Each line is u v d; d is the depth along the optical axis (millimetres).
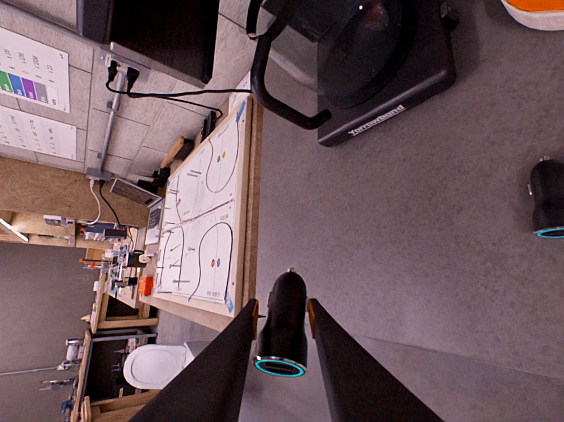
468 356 221
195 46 279
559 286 186
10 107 988
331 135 355
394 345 1185
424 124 284
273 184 502
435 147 270
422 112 287
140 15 251
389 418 64
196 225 879
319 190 398
